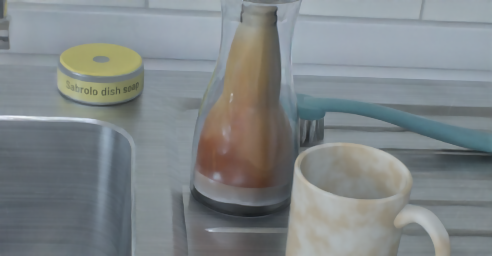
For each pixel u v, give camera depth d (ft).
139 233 2.255
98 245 2.916
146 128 2.756
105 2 3.195
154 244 2.218
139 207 2.360
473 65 3.401
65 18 3.148
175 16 3.190
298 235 2.012
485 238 2.409
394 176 2.080
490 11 3.368
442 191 2.611
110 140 2.776
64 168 2.831
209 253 2.241
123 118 2.802
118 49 3.013
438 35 3.330
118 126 2.753
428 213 1.940
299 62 3.319
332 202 1.911
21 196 2.851
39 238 2.915
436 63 3.380
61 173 2.836
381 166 2.108
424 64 3.377
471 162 2.785
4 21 2.814
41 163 2.815
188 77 3.116
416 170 2.709
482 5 3.353
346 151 2.126
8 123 2.752
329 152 2.118
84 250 2.942
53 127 2.774
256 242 2.301
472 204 2.556
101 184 2.840
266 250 2.273
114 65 2.898
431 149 2.819
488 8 3.361
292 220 2.032
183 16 3.194
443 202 2.545
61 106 2.838
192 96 2.984
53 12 3.134
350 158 2.133
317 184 2.143
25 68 3.056
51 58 3.180
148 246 2.209
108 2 3.196
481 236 2.416
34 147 2.792
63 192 2.862
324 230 1.948
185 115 2.903
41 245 2.926
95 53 2.973
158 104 2.909
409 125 2.780
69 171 2.836
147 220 2.310
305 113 2.732
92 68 2.860
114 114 2.820
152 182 2.477
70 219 2.901
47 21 3.146
